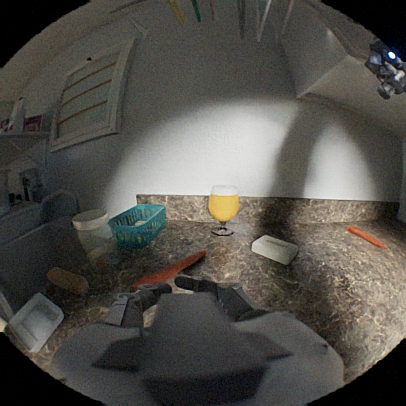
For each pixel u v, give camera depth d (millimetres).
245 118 409
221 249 339
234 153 447
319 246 311
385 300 74
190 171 481
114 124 426
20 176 584
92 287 183
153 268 264
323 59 143
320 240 339
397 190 355
